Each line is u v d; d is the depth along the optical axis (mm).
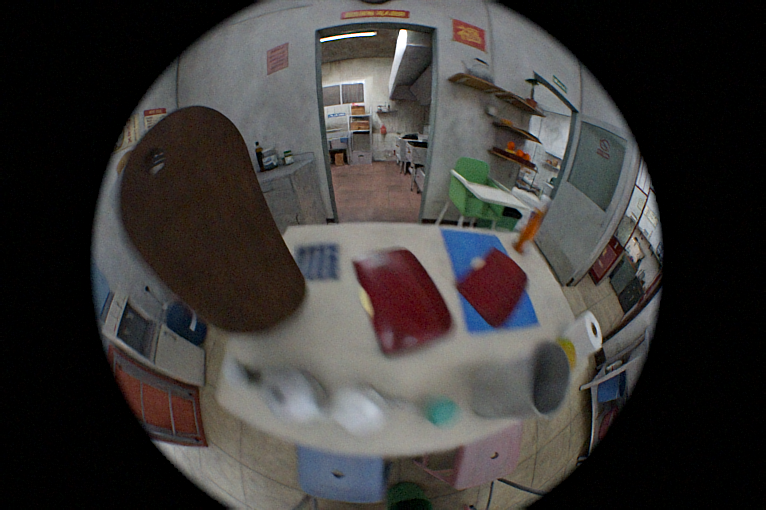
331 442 148
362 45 1305
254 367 223
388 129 3574
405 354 263
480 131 914
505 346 247
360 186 2686
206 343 768
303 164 1036
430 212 1577
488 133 907
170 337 391
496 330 273
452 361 246
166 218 69
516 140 867
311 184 1210
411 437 156
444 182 1327
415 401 202
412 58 1089
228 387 176
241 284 186
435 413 136
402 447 143
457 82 621
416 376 233
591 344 104
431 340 268
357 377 235
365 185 2716
